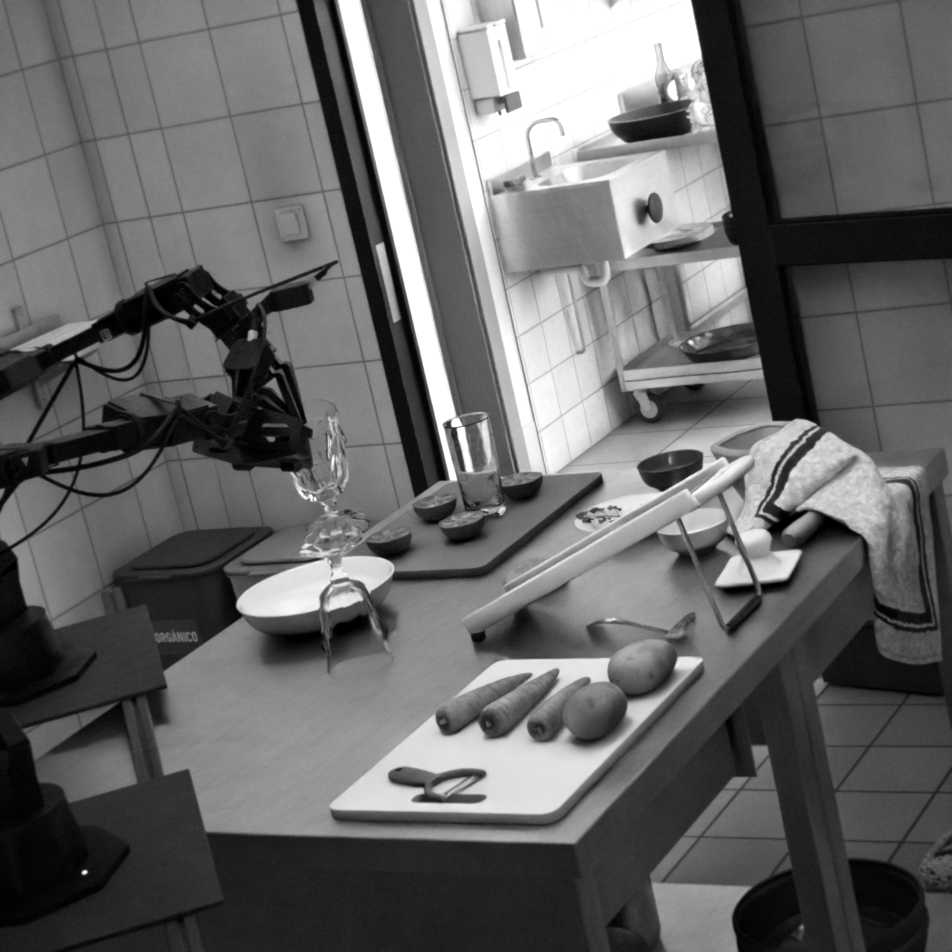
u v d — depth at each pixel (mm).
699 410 7317
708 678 2576
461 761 2467
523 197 6673
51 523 5216
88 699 2876
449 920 2404
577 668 2663
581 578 3023
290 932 2520
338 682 2840
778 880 3405
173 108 5233
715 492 2652
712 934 3505
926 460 3188
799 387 4642
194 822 2405
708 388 7567
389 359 5172
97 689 2906
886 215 4366
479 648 2845
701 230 7276
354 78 5055
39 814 2297
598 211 6571
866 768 4419
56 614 5211
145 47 5215
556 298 7043
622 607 2875
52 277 5271
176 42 5169
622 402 7382
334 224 5127
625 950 3356
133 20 5206
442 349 6731
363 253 5111
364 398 5245
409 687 2765
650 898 3497
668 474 3283
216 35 5112
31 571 5149
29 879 2286
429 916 2415
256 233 5238
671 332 7584
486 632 2898
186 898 2222
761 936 3362
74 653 3046
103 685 2916
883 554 2943
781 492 3029
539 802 2315
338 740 2646
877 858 4046
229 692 2895
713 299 8033
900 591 2990
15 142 5192
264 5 5025
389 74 6525
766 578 2820
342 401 5278
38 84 5271
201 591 5216
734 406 7268
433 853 2326
